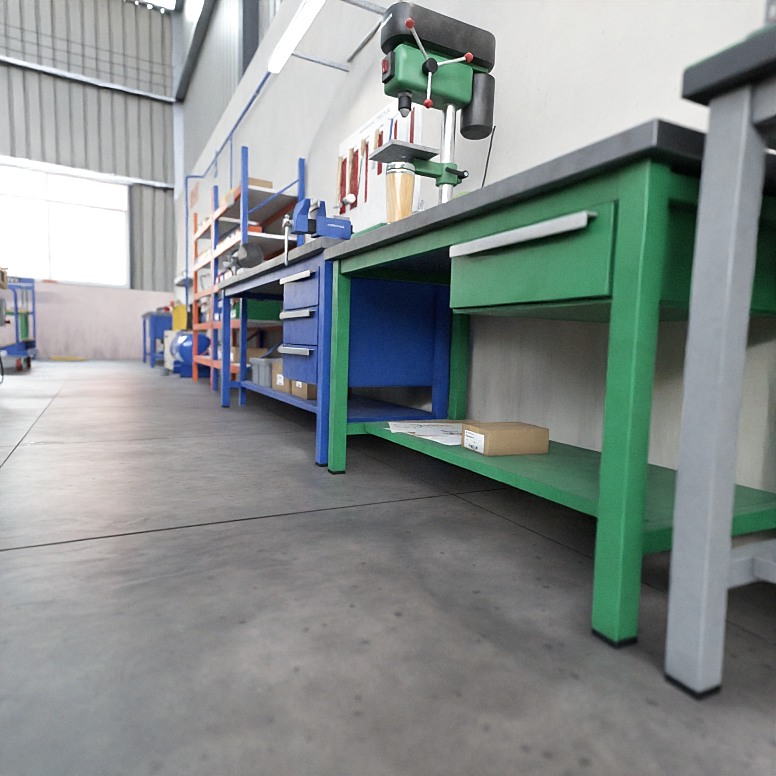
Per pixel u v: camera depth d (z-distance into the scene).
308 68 3.921
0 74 9.874
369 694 0.731
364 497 1.654
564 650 0.855
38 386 4.785
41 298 10.256
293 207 4.166
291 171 4.299
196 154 9.620
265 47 4.921
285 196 4.004
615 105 1.592
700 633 0.743
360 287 2.100
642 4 1.519
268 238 3.964
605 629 0.880
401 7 1.640
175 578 1.062
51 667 0.776
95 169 10.631
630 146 0.804
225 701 0.710
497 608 0.981
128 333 10.966
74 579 1.049
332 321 1.915
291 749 0.632
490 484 1.865
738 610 1.018
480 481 1.902
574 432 1.728
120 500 1.553
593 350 1.660
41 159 10.231
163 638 0.852
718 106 0.718
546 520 1.495
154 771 0.597
